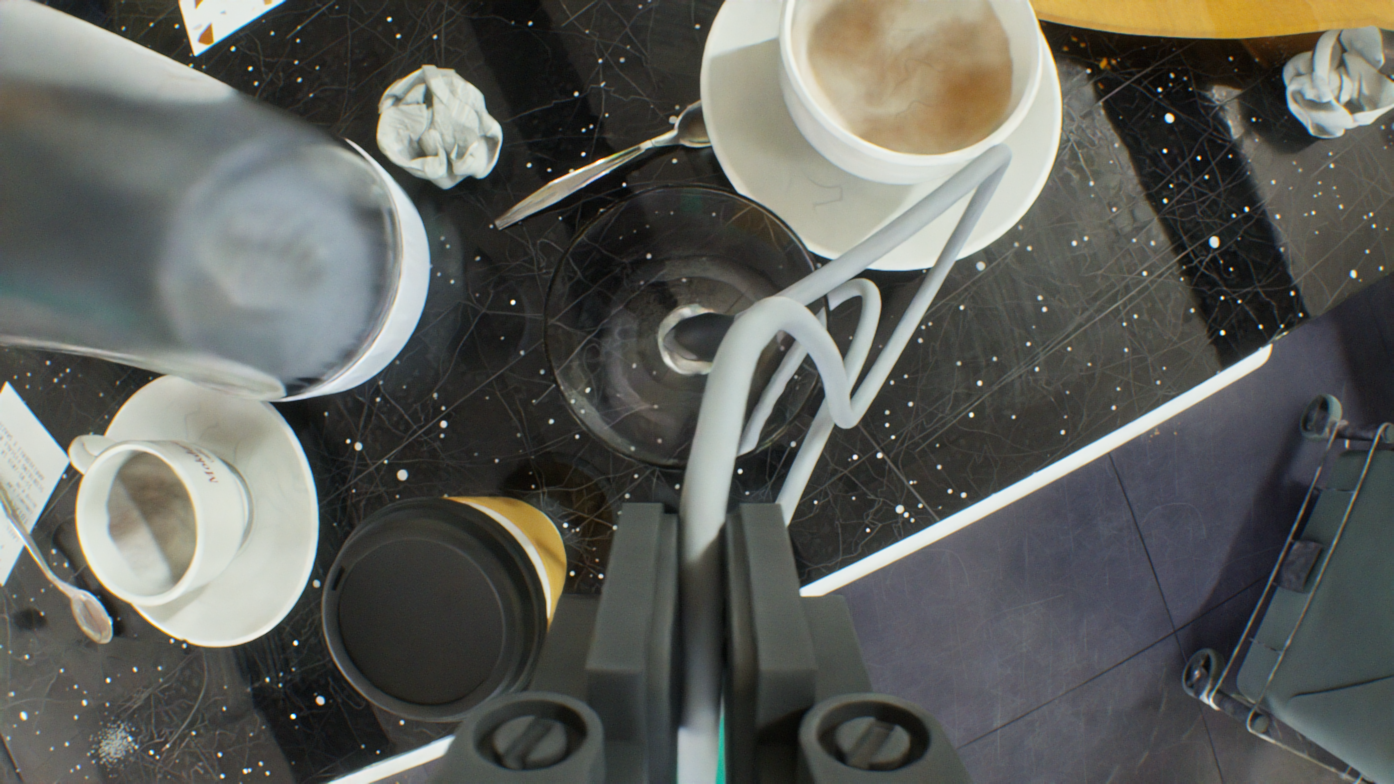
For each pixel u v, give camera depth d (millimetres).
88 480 274
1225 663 1232
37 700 334
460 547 219
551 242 327
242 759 331
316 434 330
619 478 326
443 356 328
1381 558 915
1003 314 322
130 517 301
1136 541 1237
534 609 227
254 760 331
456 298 328
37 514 333
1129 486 1237
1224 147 319
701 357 228
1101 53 321
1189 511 1234
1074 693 1240
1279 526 1229
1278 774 1228
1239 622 1231
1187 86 320
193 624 316
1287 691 984
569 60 327
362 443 329
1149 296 320
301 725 330
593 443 326
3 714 335
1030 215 322
